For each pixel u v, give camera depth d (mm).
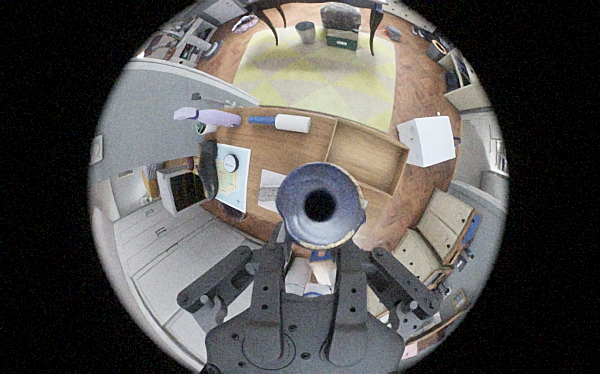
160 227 1110
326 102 1043
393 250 1276
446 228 589
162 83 171
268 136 406
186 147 450
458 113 475
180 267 838
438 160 598
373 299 1088
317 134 365
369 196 375
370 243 1342
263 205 488
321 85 995
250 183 479
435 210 821
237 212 1407
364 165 350
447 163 781
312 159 392
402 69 650
